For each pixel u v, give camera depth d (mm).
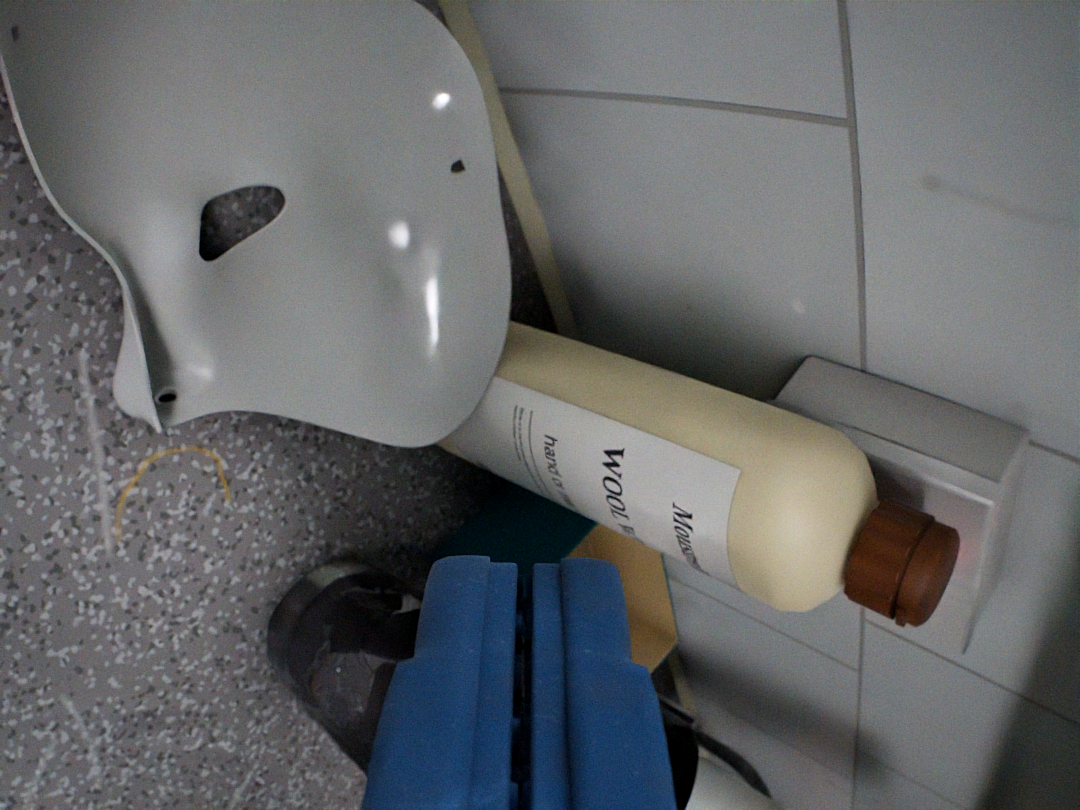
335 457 317
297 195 249
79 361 227
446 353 291
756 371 322
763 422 237
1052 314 212
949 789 470
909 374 268
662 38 229
